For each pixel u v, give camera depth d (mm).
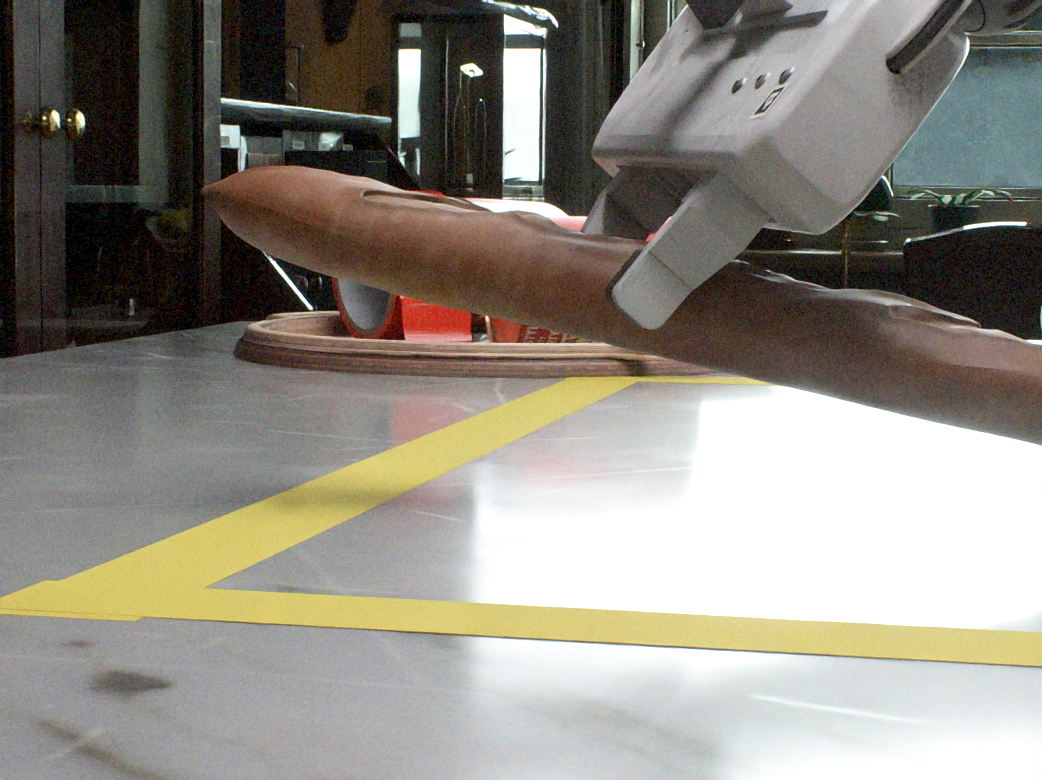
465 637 514
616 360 1234
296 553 629
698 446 903
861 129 620
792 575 602
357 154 3408
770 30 704
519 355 1224
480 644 506
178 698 450
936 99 627
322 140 3816
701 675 477
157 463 829
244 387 1145
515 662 488
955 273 4299
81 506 717
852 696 458
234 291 3005
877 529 686
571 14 5180
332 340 1258
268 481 782
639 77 798
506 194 4281
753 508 728
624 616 540
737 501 744
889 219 5431
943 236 4281
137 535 659
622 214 764
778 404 1084
